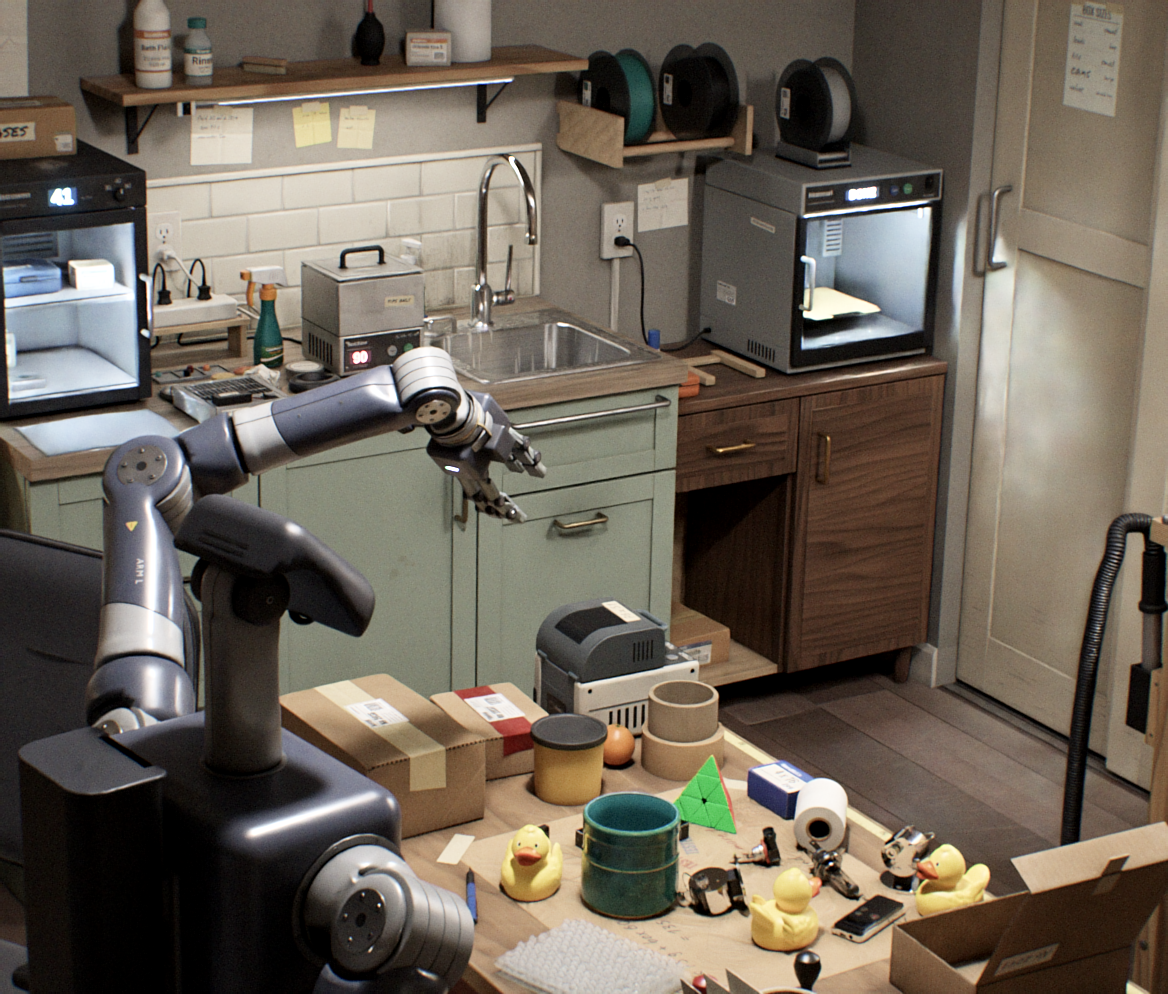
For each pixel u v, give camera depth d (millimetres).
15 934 4677
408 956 2271
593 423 4997
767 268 5466
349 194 5215
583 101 5378
